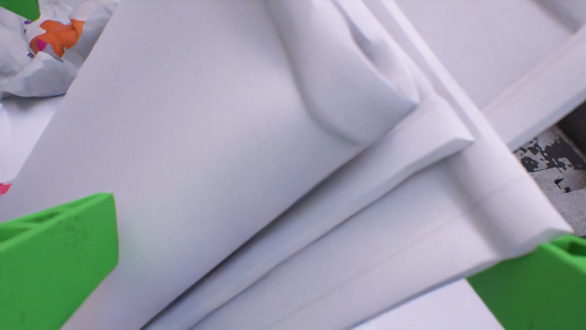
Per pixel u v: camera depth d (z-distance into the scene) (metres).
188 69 0.103
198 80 0.099
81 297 0.091
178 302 0.122
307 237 0.099
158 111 0.112
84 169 0.141
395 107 0.068
